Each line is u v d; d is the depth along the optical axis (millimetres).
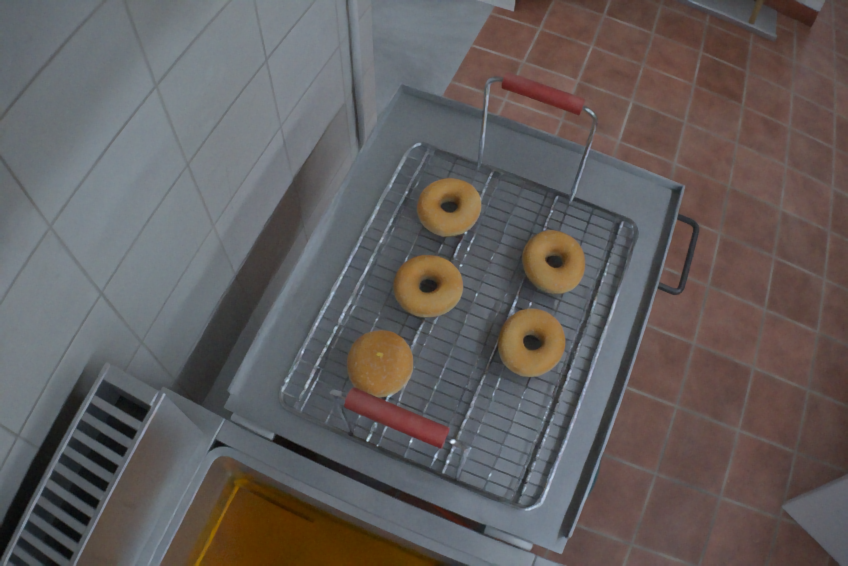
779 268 2000
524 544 780
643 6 2550
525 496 824
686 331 1900
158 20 679
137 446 683
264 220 1157
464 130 1053
